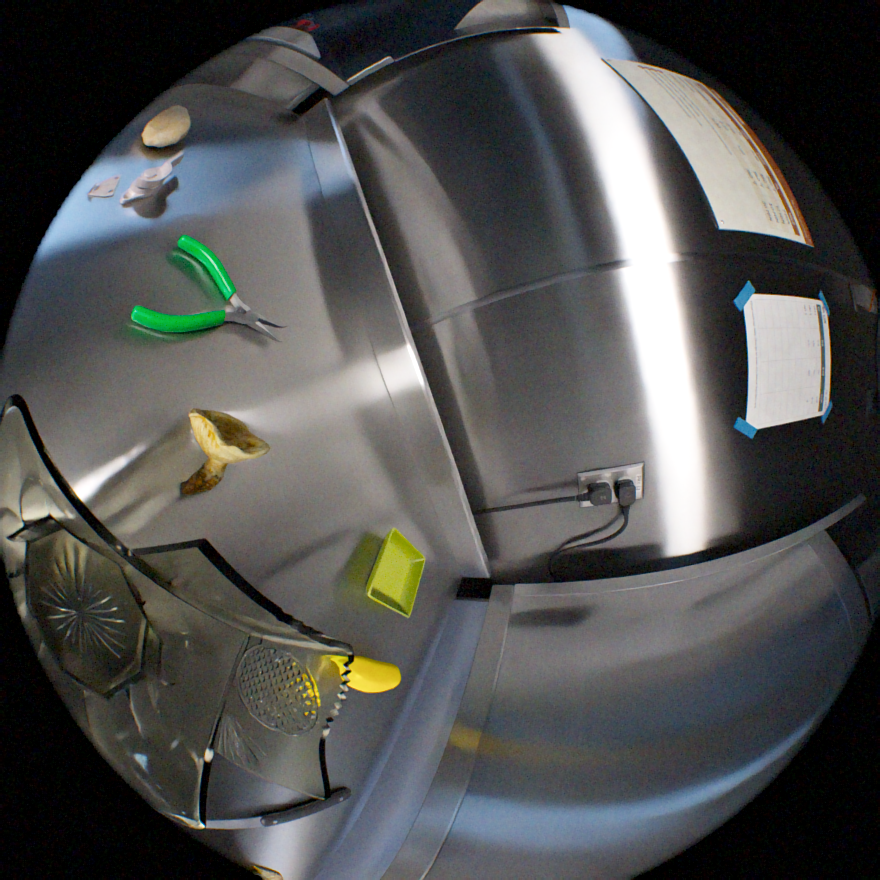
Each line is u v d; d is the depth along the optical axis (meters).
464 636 0.397
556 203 0.224
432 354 0.375
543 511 0.429
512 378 0.352
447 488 0.389
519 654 0.324
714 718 0.096
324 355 0.248
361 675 0.176
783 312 0.138
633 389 0.298
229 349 0.150
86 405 0.050
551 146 0.180
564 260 0.259
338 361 0.267
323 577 0.203
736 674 0.122
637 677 0.213
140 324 0.080
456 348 0.359
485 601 0.460
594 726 0.181
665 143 0.106
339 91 0.142
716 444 0.273
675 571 0.326
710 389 0.250
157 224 0.065
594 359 0.302
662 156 0.124
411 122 0.199
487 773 0.166
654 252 0.209
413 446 0.376
